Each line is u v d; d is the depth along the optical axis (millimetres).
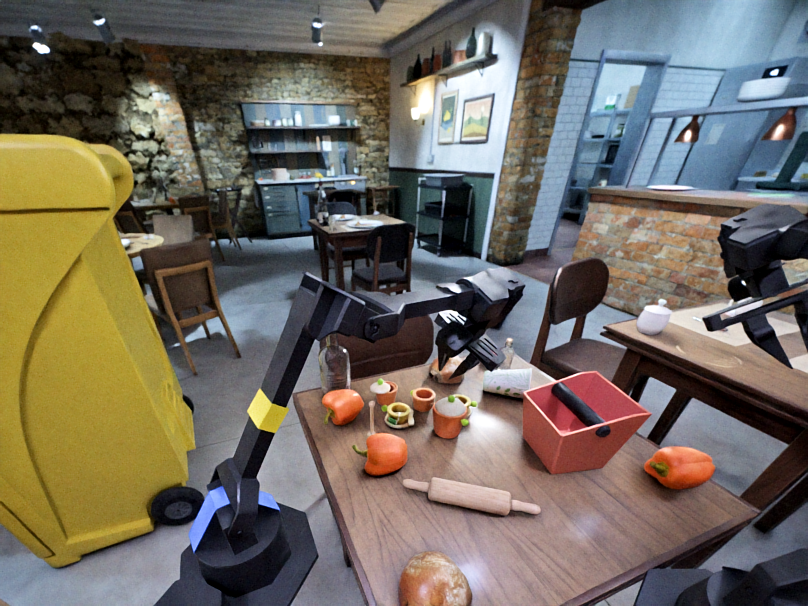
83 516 1288
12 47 4536
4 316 871
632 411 615
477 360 645
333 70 5771
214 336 3025
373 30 5059
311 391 922
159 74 5019
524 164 3955
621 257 3205
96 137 5242
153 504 1360
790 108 2237
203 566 462
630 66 6019
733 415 1009
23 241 813
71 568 1333
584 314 1714
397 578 513
